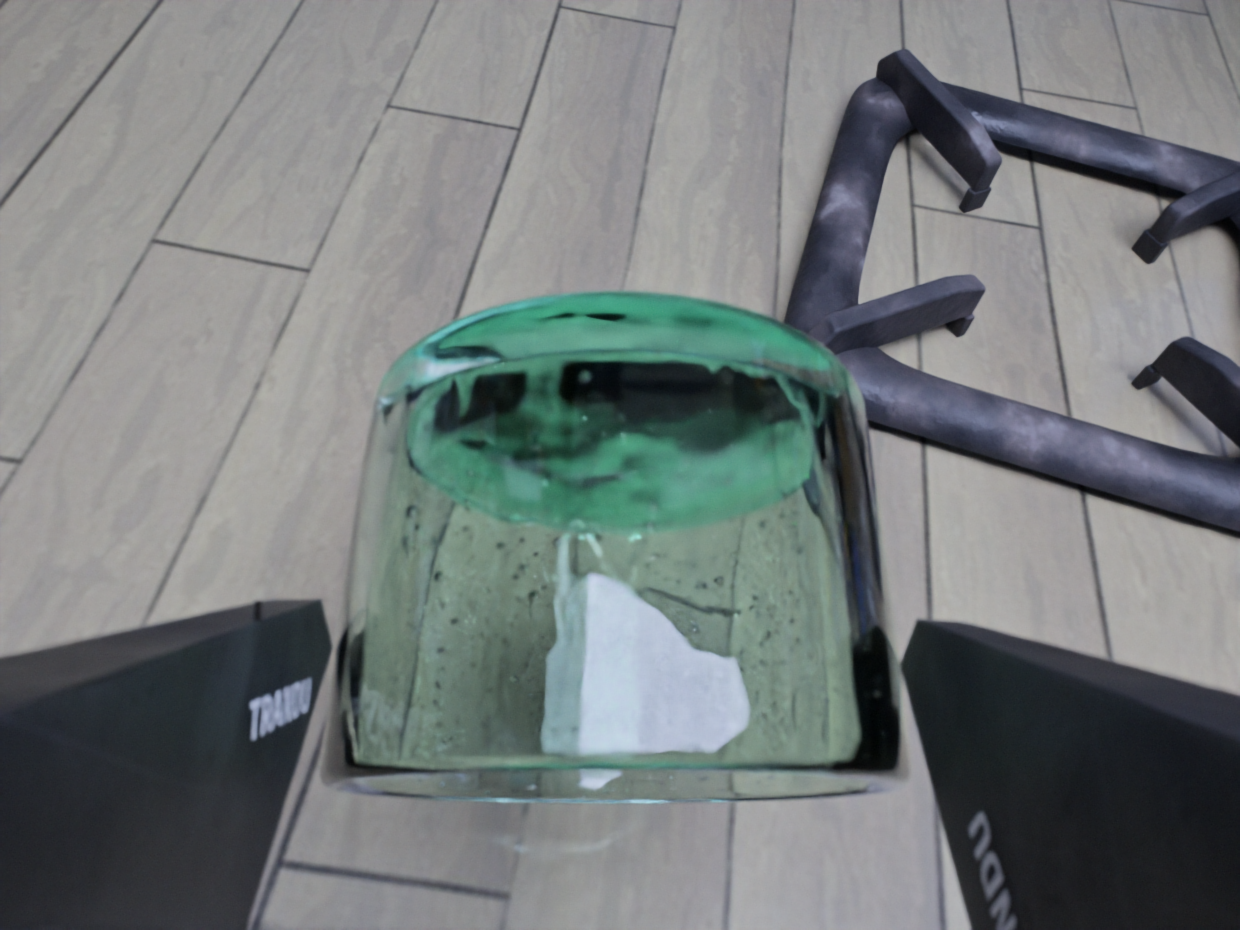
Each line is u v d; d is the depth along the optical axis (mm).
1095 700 83
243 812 102
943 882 234
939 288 311
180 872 87
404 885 220
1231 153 419
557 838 230
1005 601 281
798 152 387
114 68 367
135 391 287
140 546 259
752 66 417
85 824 70
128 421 281
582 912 221
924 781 248
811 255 334
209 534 264
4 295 301
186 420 283
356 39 395
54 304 302
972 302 323
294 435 285
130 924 78
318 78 378
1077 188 394
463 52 399
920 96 377
